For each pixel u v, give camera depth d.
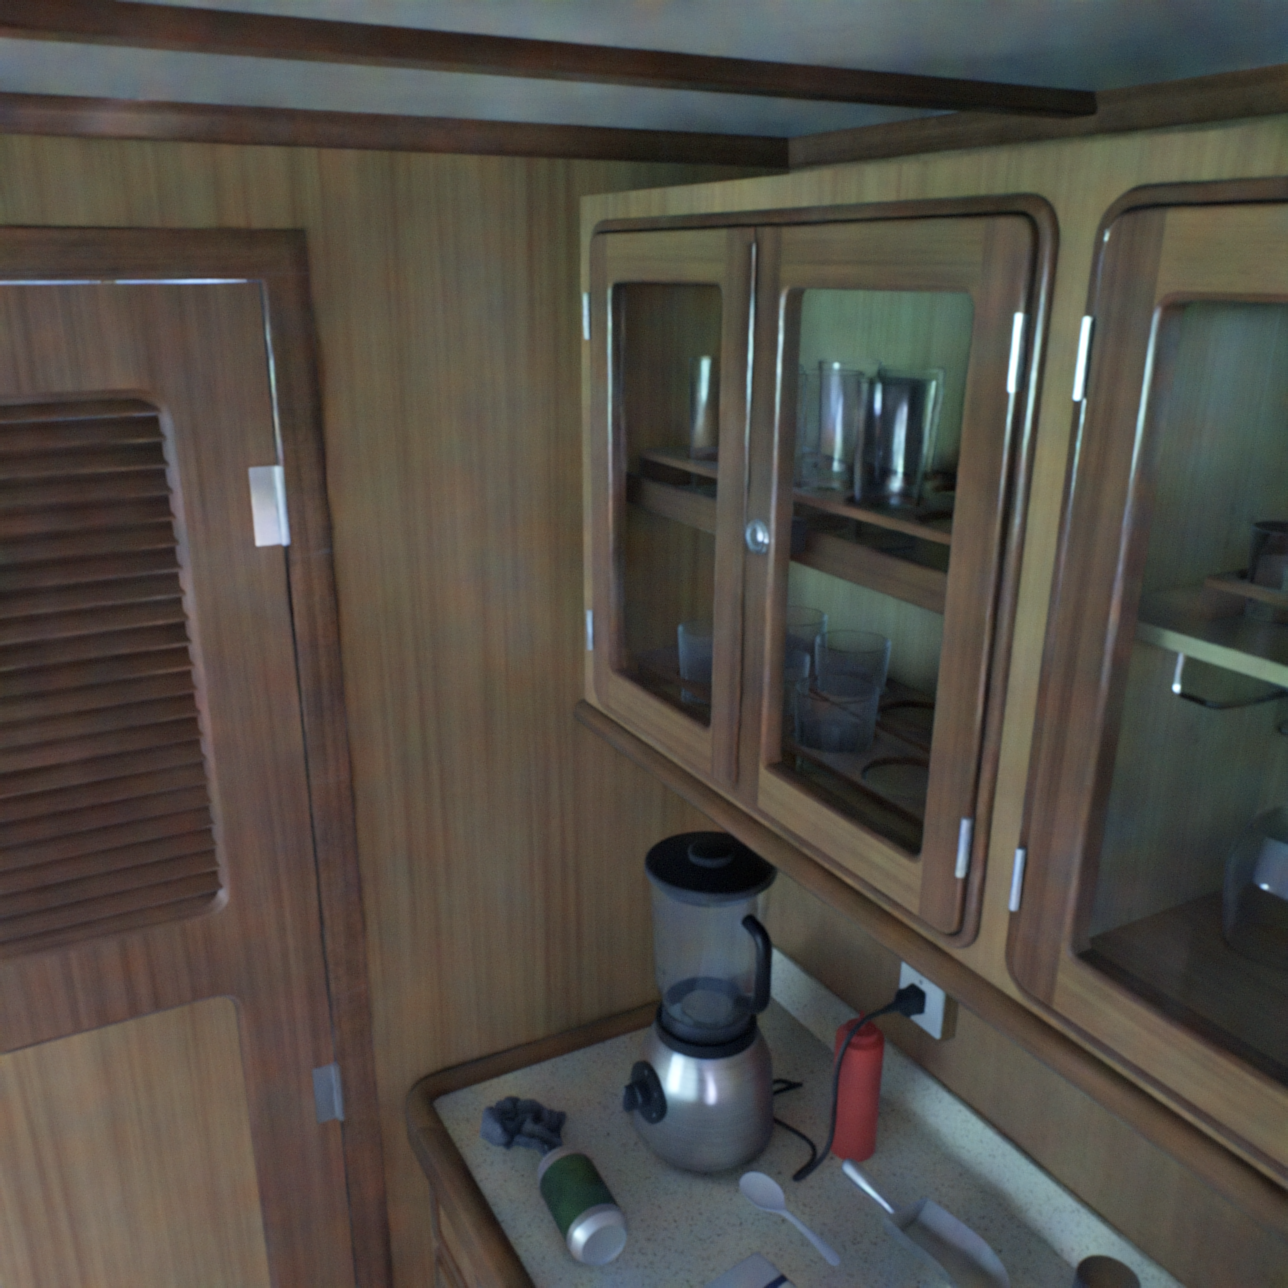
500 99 1.028
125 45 0.669
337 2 0.644
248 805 1.282
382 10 0.665
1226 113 0.889
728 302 1.000
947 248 0.770
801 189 0.909
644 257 1.111
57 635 1.142
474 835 1.431
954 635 0.821
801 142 1.323
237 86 0.953
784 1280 1.203
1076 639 0.726
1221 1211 1.061
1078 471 0.705
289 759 1.289
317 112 1.098
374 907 1.394
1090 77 0.905
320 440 1.194
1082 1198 1.212
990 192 0.745
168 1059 1.337
